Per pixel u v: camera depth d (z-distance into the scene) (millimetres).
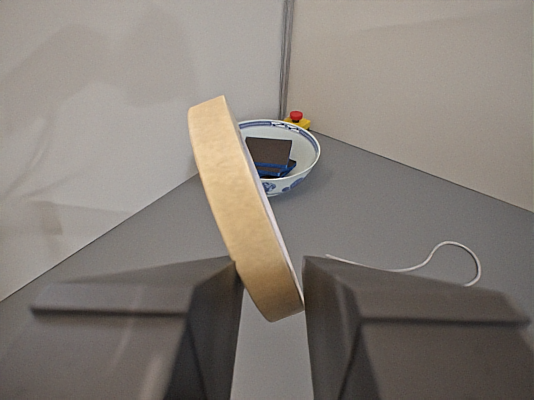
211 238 629
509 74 597
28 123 436
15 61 395
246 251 102
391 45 697
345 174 800
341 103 854
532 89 589
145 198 682
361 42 733
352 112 849
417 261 595
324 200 723
